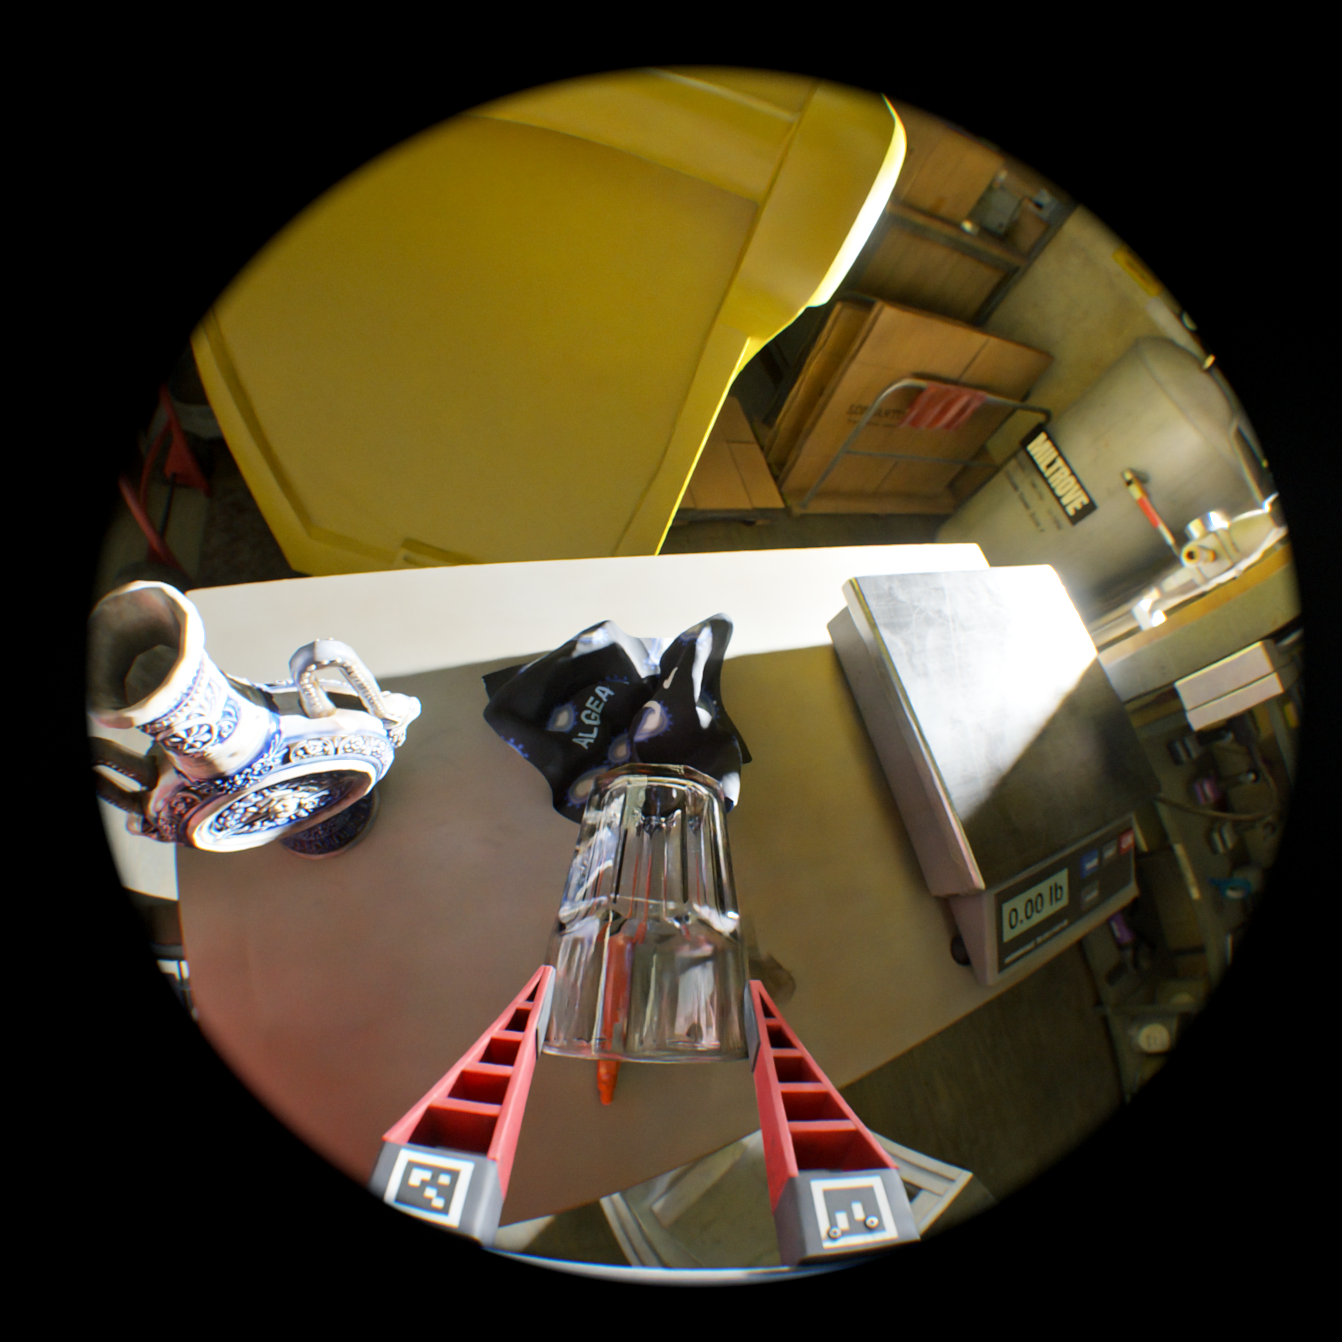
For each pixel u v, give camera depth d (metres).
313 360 0.635
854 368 1.513
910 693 0.447
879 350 1.475
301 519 0.940
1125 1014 1.412
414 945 0.335
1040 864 0.450
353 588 0.421
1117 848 0.505
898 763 0.474
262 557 1.285
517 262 0.498
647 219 0.447
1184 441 1.036
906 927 0.454
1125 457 1.158
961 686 0.471
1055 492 1.335
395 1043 0.307
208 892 0.303
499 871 0.372
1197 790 1.328
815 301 0.374
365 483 0.844
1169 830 1.299
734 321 0.482
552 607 0.473
